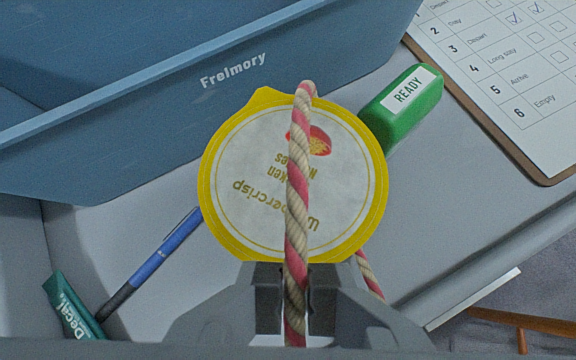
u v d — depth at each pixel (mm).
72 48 235
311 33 180
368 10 188
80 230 237
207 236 228
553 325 643
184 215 236
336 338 83
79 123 150
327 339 196
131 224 236
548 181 224
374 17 198
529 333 947
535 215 218
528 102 250
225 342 60
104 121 158
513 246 195
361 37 212
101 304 214
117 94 141
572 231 1059
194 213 225
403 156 243
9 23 201
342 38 201
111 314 211
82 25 225
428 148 245
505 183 229
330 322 83
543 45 272
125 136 178
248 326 81
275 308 83
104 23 231
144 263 214
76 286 220
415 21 294
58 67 242
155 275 219
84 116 148
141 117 170
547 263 1024
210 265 219
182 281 216
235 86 189
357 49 224
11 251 198
